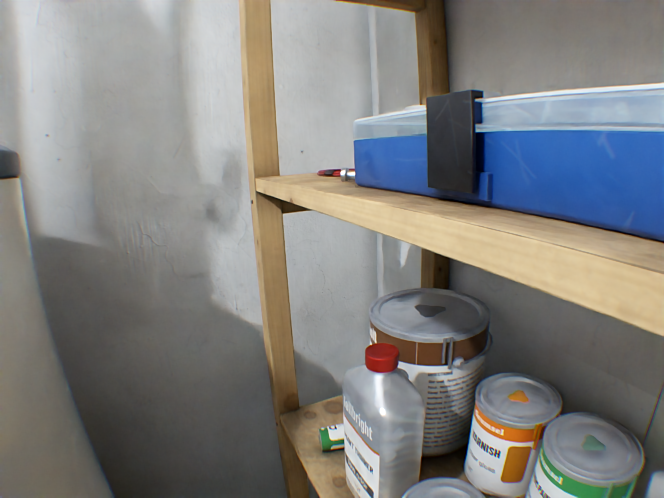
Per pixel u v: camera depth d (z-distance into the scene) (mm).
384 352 375
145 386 771
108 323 716
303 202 342
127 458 781
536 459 381
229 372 843
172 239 739
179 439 825
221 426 862
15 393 292
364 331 966
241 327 834
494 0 478
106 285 702
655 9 289
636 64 319
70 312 680
